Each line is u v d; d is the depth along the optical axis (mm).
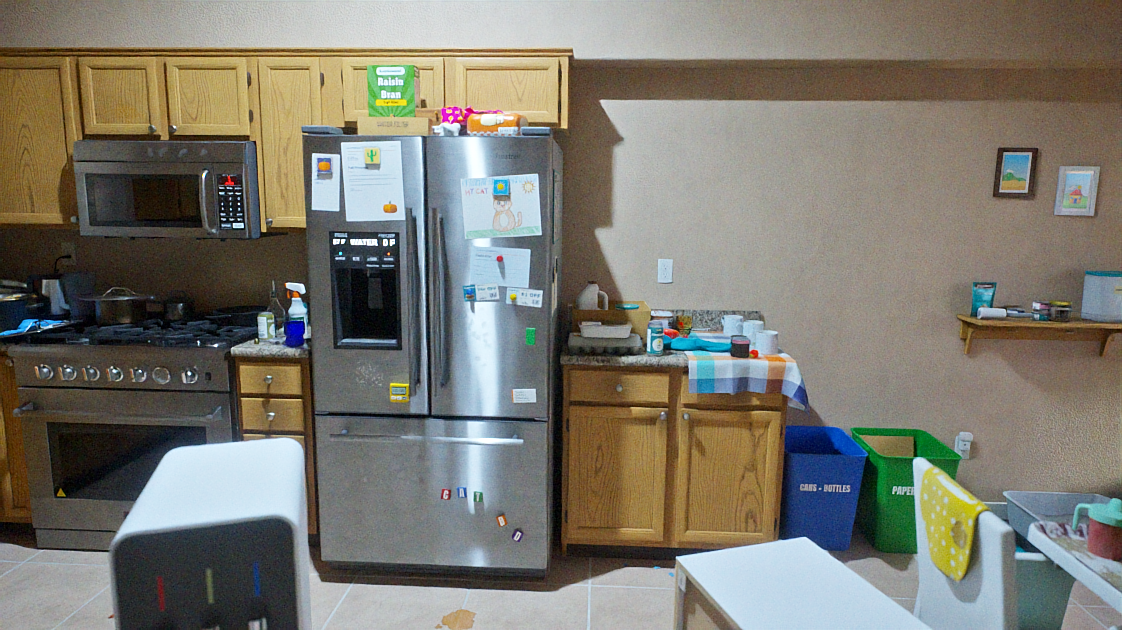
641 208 3275
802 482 3008
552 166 2545
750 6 2955
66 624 2481
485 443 2560
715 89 3173
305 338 2991
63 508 2951
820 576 1508
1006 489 3389
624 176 3257
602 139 3236
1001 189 3166
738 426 2776
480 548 2695
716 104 3183
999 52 2929
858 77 3131
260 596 1087
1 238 3473
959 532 1318
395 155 2476
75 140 3048
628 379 2761
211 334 3209
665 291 3330
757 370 2708
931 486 1424
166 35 3110
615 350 2817
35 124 3052
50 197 3100
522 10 3009
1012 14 2904
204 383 2827
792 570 1531
